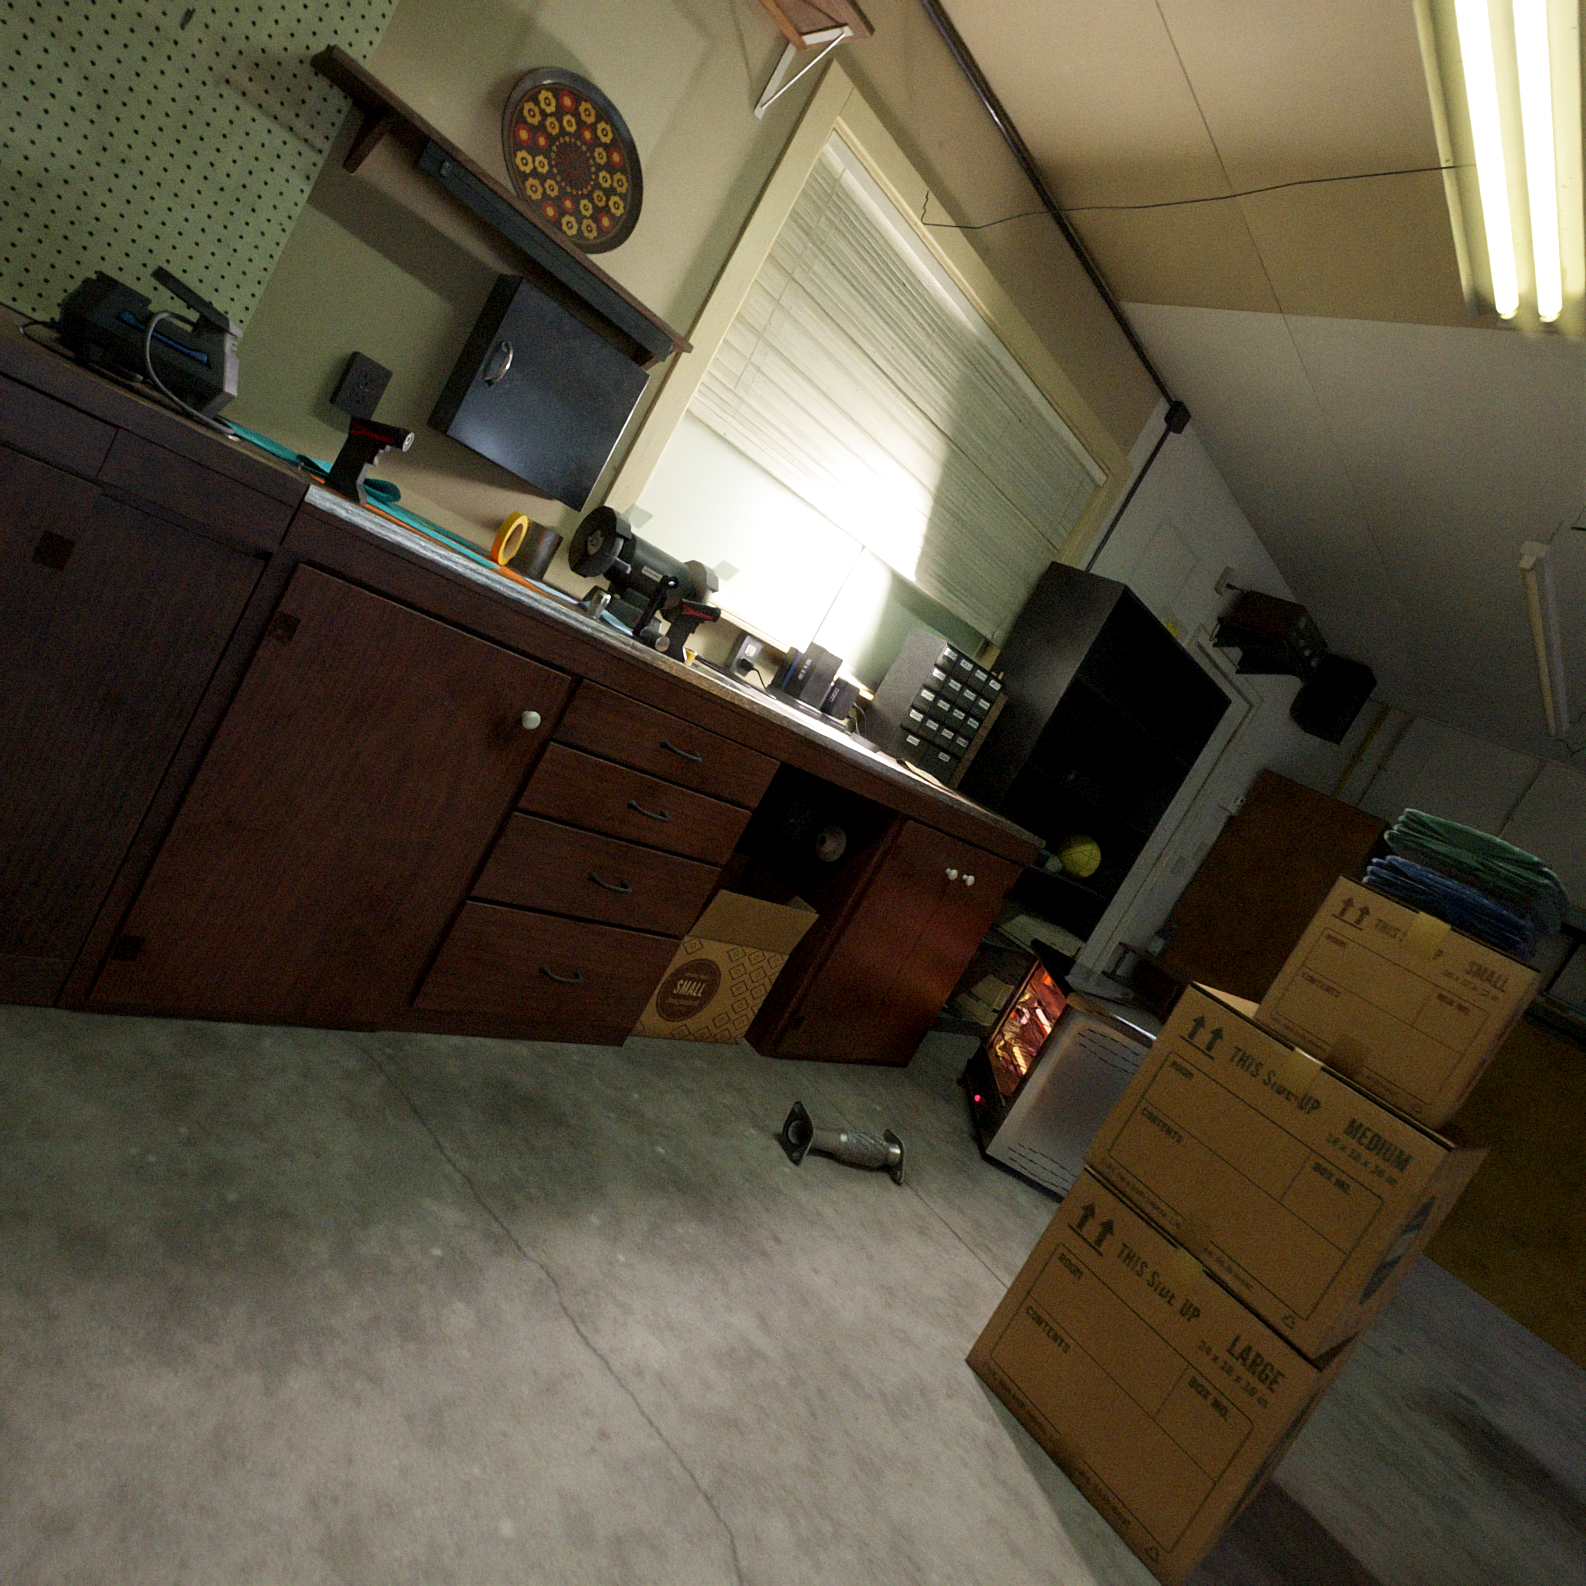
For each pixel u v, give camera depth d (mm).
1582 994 4823
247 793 1454
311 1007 1677
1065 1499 1571
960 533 3129
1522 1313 4161
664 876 2080
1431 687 5076
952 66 2358
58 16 1384
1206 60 2010
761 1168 2063
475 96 1765
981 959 4288
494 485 2089
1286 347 2837
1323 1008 1595
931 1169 2511
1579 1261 4114
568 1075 2010
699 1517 1188
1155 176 2430
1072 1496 1587
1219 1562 1624
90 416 1153
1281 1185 1546
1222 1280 1562
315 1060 1629
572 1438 1200
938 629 3397
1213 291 2763
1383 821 5055
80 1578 821
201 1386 1024
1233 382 3183
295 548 1353
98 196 1489
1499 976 1462
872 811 2614
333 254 1732
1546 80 1511
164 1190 1230
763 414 2464
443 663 1562
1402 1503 2140
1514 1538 2260
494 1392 1204
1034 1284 1746
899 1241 2077
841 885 2611
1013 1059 3268
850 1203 2121
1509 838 5200
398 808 1620
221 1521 916
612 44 1870
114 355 1258
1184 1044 1710
